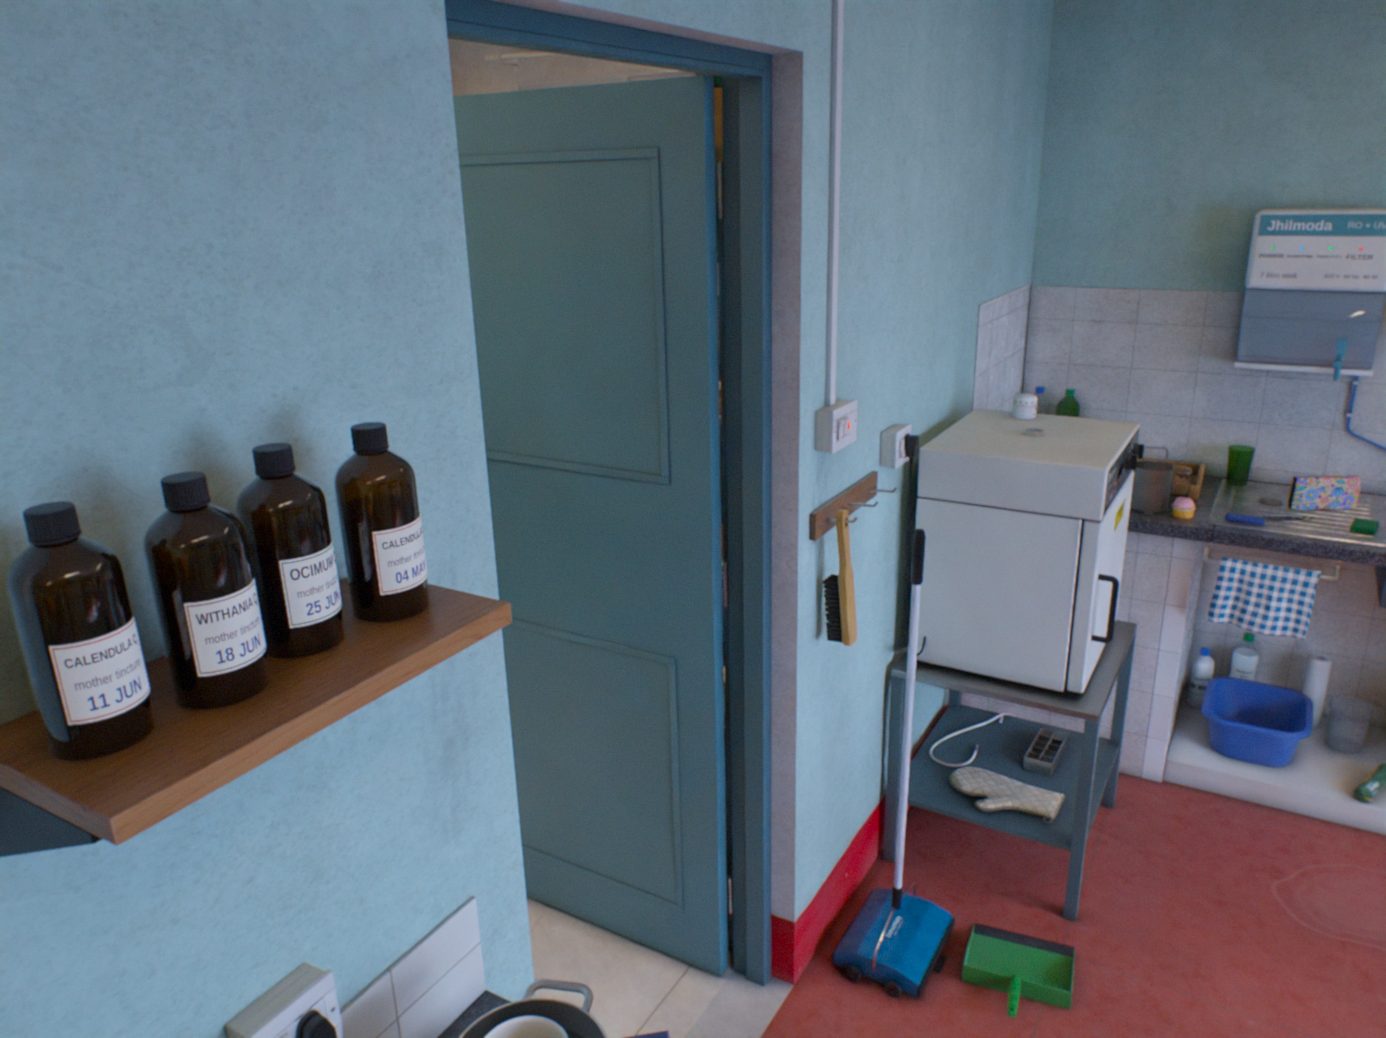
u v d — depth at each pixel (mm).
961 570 2555
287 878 1050
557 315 2136
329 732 1071
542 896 2717
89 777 707
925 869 2830
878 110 2116
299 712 787
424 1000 1254
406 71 1033
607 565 2264
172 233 846
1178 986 2404
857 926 2541
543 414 2234
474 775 1288
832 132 1923
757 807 2285
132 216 815
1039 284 3497
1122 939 2555
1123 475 2558
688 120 1856
